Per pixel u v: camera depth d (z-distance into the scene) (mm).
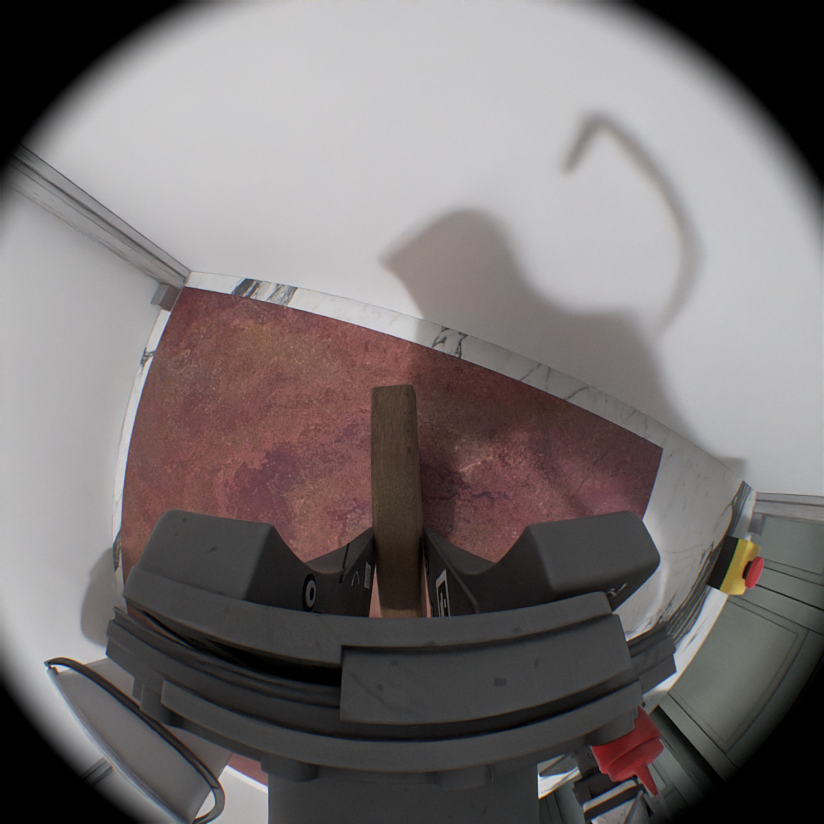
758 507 182
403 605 122
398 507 127
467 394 252
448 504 246
